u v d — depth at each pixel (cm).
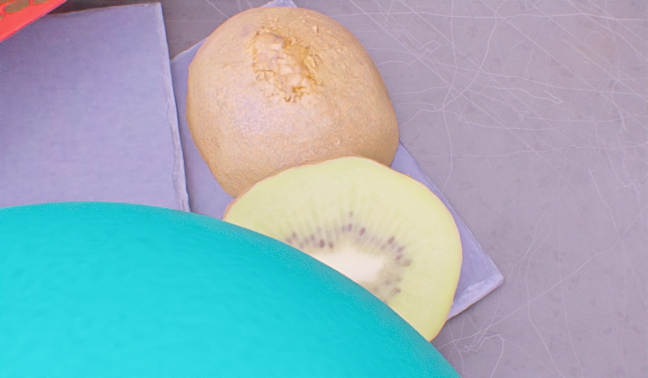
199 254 26.6
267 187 37.6
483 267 41.8
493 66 45.0
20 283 25.0
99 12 42.9
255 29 40.6
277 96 39.9
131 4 45.1
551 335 42.2
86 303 24.6
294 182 37.6
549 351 42.0
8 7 39.1
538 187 43.7
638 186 43.9
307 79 39.7
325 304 26.8
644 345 42.2
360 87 40.6
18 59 42.2
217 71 40.5
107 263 25.6
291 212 37.7
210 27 45.0
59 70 42.1
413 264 38.3
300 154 40.1
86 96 41.9
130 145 41.3
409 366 26.8
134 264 25.7
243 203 37.6
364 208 37.9
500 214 43.4
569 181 43.8
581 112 44.6
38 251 25.9
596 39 45.5
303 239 37.9
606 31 45.6
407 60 44.9
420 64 44.9
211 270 26.1
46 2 38.7
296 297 26.4
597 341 42.2
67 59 42.3
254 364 24.4
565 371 41.8
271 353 24.8
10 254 25.8
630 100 44.8
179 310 24.9
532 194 43.6
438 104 44.5
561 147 44.2
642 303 42.6
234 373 24.1
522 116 44.5
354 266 38.1
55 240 26.3
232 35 40.8
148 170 41.1
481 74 44.9
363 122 40.5
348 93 40.3
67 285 25.0
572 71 45.0
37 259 25.6
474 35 45.3
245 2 45.3
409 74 44.8
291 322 25.7
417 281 38.4
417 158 43.8
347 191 37.8
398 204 38.0
